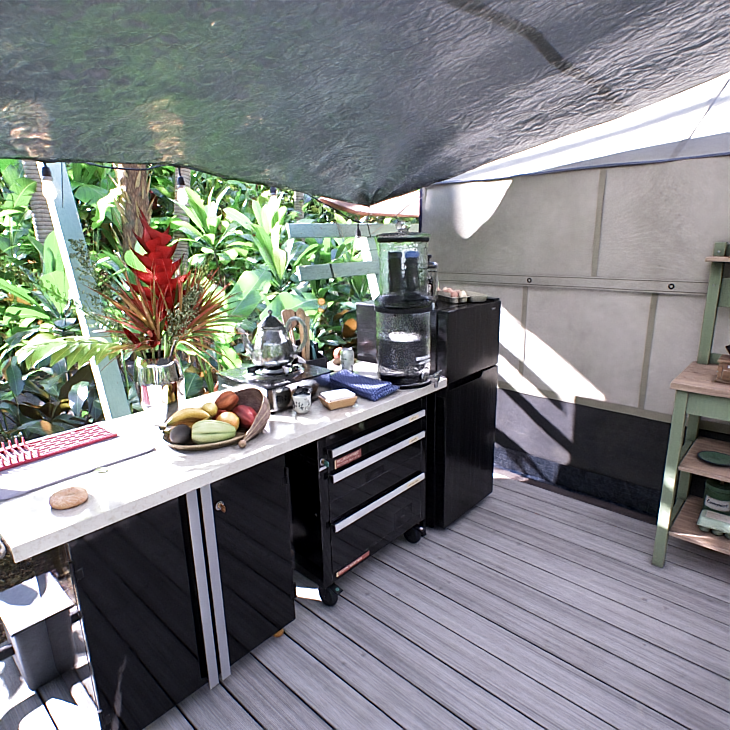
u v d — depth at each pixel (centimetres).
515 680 172.5
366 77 177.1
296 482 198.8
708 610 202.2
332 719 160.0
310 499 194.7
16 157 188.6
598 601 208.4
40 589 162.4
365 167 266.5
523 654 183.0
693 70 215.2
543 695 166.7
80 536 118.7
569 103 231.0
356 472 203.6
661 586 216.4
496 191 295.6
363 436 200.4
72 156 194.6
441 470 247.8
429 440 249.1
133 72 144.5
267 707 164.5
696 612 201.7
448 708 162.9
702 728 154.5
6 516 120.9
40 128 168.7
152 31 125.3
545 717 159.1
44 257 328.1
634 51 191.4
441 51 166.1
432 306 214.4
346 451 193.4
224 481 157.6
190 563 152.9
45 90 141.8
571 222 270.9
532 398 308.1
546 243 282.0
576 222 269.0
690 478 250.2
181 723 159.7
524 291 297.7
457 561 235.9
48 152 186.4
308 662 181.6
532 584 219.3
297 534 205.8
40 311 315.8
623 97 231.4
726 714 158.7
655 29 174.7
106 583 134.4
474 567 231.4
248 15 124.8
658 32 177.9
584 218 265.6
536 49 177.7
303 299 347.7
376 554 242.4
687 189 232.1
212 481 143.7
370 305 257.9
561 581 220.8
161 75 149.1
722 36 190.0
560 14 160.0
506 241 297.7
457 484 257.7
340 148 239.0
